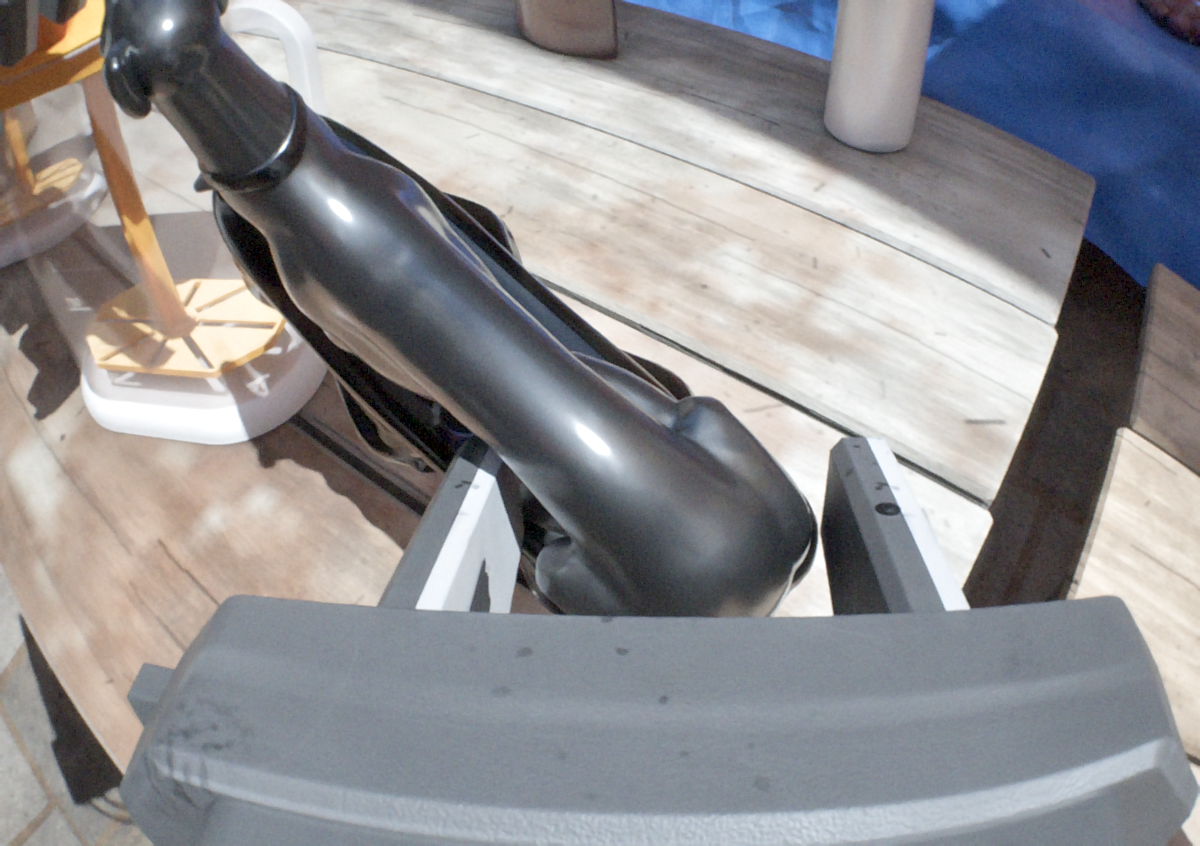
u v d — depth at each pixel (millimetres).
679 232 368
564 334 155
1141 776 51
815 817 54
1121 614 68
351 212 118
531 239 366
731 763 59
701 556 112
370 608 76
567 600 119
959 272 355
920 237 368
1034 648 66
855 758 58
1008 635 68
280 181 114
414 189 133
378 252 118
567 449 107
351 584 259
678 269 352
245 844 53
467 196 389
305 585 258
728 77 466
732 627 72
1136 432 335
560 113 443
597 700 66
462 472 125
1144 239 1185
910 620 71
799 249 360
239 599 77
